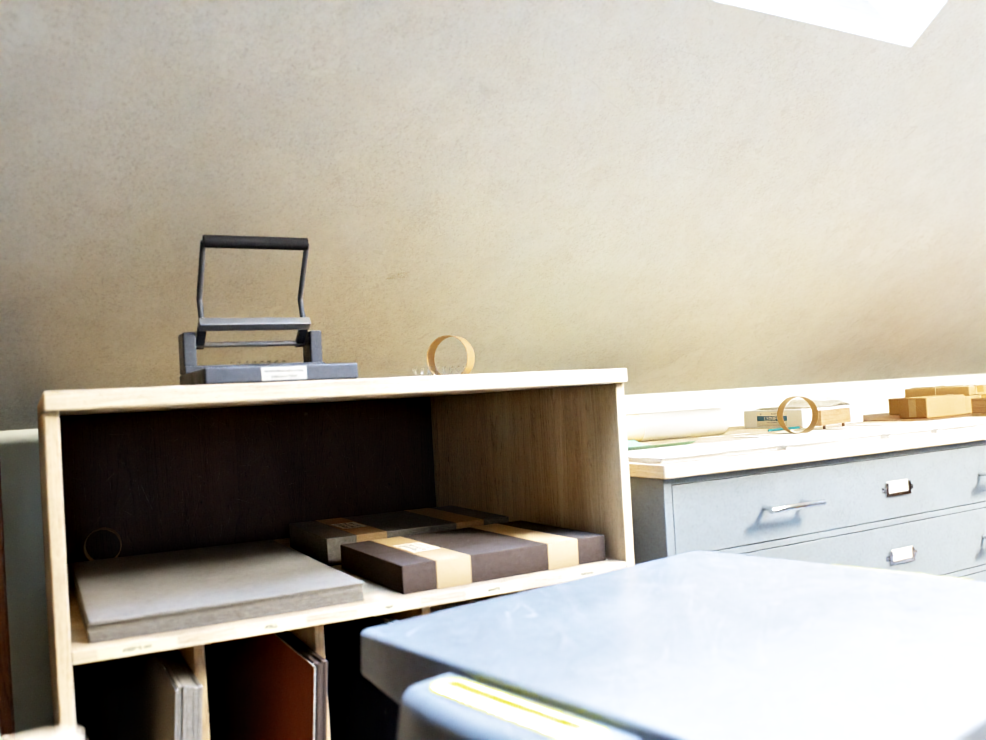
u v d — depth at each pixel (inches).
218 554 64.70
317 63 54.34
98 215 58.43
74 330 66.50
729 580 44.02
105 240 60.37
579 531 62.19
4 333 64.38
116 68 50.25
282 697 54.39
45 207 56.50
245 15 50.17
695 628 35.56
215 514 76.38
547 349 90.25
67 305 64.17
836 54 68.07
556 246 76.87
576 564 58.77
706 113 69.02
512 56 58.63
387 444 84.24
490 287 78.70
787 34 64.72
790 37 65.07
